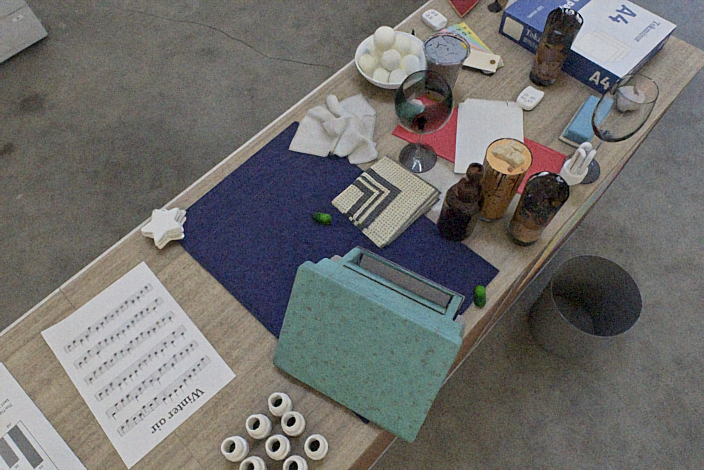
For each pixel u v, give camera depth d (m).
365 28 2.496
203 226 0.947
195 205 0.970
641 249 1.871
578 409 1.618
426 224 0.928
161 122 2.266
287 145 1.028
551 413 1.616
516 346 1.722
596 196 1.296
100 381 0.821
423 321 0.677
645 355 1.689
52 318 0.878
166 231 0.901
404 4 2.566
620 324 1.545
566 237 1.634
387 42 1.021
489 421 1.613
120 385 0.817
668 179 2.009
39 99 2.365
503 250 0.901
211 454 0.763
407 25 1.186
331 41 2.463
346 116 1.011
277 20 2.551
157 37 2.530
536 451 1.566
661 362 1.675
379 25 2.501
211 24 2.559
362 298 0.690
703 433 1.568
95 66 2.452
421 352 0.679
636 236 1.897
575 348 1.568
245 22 2.555
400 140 1.027
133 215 2.040
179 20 2.583
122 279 0.906
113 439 0.778
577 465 1.542
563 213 0.931
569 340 1.524
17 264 1.957
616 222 1.928
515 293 1.410
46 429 0.789
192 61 2.440
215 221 0.951
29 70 2.459
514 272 0.880
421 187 0.960
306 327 0.749
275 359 0.798
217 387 0.808
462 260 0.891
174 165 2.149
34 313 0.884
